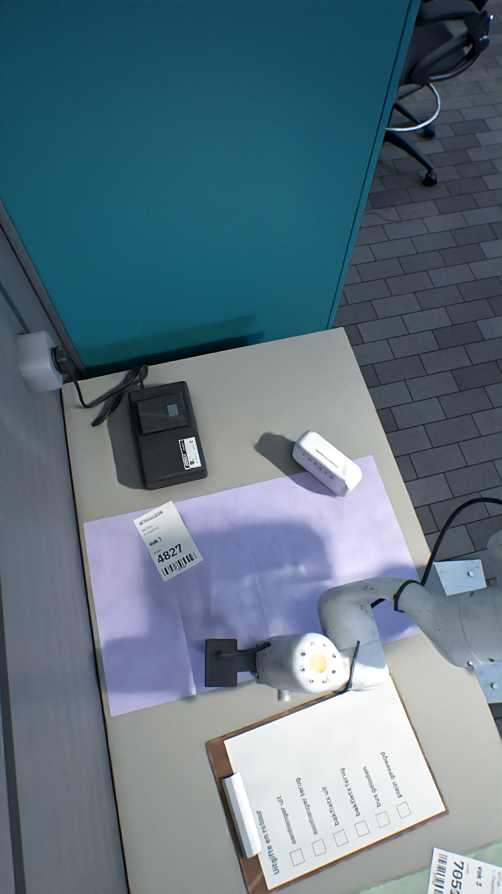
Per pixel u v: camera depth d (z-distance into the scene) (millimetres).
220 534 973
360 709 858
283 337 1443
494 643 572
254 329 1373
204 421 1065
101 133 794
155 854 774
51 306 1105
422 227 2529
